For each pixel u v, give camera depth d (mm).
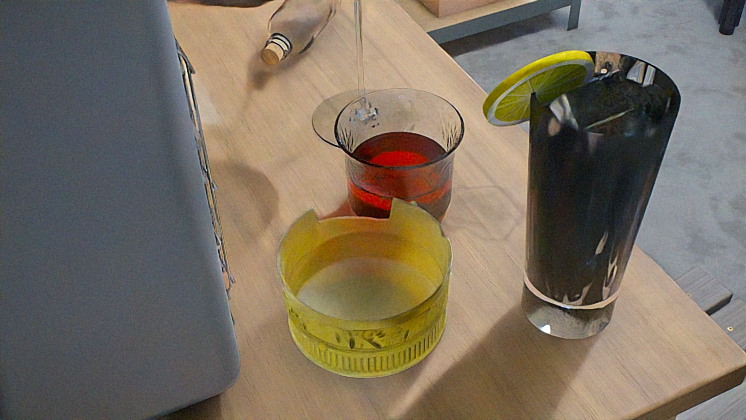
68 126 337
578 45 2324
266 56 704
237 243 582
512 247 572
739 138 2031
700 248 1784
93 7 313
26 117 327
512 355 510
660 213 1860
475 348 515
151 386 447
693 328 521
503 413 482
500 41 2347
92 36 319
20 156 336
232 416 485
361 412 485
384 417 482
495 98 420
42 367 407
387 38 755
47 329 394
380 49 743
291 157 644
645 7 2451
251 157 645
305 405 489
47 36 312
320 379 502
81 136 342
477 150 644
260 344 521
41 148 338
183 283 413
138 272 397
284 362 511
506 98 425
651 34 2353
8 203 346
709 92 2161
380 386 497
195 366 453
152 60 337
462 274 557
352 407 488
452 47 2333
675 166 1966
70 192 356
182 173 376
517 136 654
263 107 688
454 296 544
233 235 587
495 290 546
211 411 488
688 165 1968
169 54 342
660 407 487
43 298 382
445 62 726
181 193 381
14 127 328
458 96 692
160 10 329
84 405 434
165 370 444
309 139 658
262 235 586
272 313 538
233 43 755
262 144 656
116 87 336
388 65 725
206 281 421
